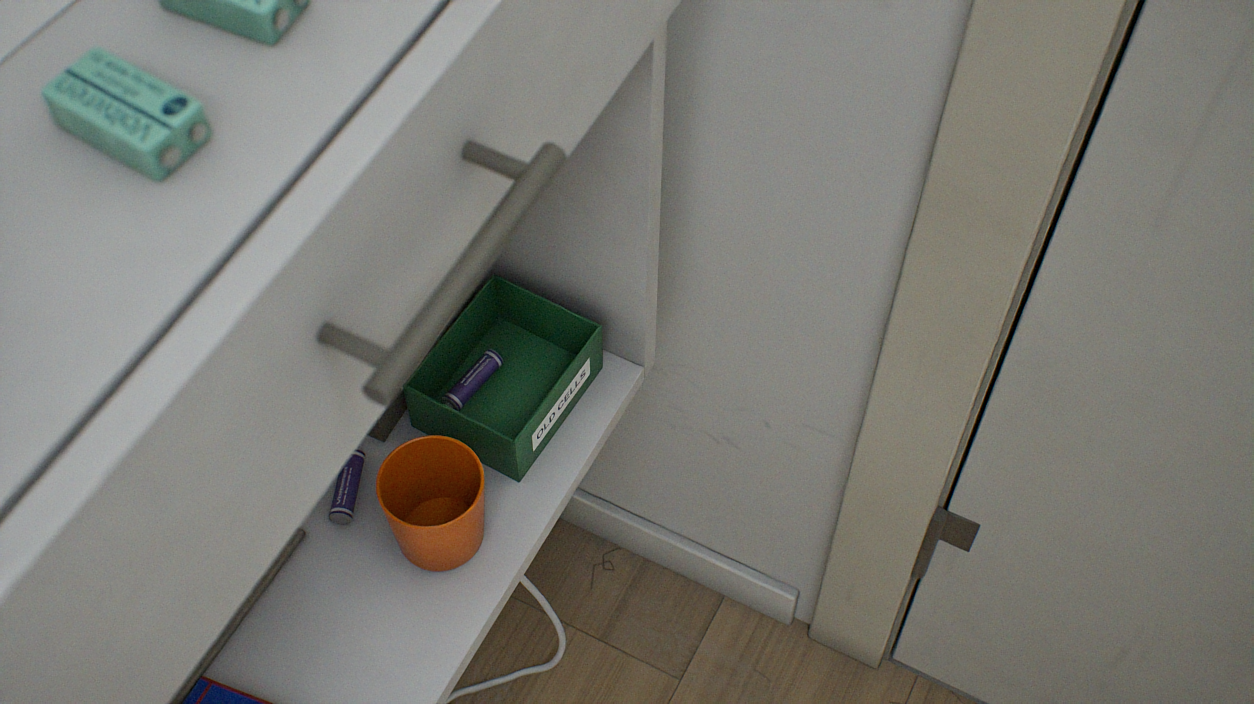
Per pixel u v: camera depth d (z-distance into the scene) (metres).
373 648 0.903
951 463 1.083
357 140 0.505
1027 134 0.810
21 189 0.489
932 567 1.233
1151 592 1.109
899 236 0.942
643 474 1.355
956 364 0.990
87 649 0.463
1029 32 0.759
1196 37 0.734
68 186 0.490
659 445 1.299
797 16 0.844
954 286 0.932
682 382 1.201
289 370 0.508
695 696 1.382
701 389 1.195
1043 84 0.779
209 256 0.473
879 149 0.892
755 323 1.090
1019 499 1.099
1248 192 0.789
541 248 0.969
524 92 0.597
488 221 0.543
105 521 0.442
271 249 0.479
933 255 0.919
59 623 0.443
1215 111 0.761
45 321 0.459
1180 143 0.786
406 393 0.957
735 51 0.888
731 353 1.135
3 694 0.432
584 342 1.002
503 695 1.383
